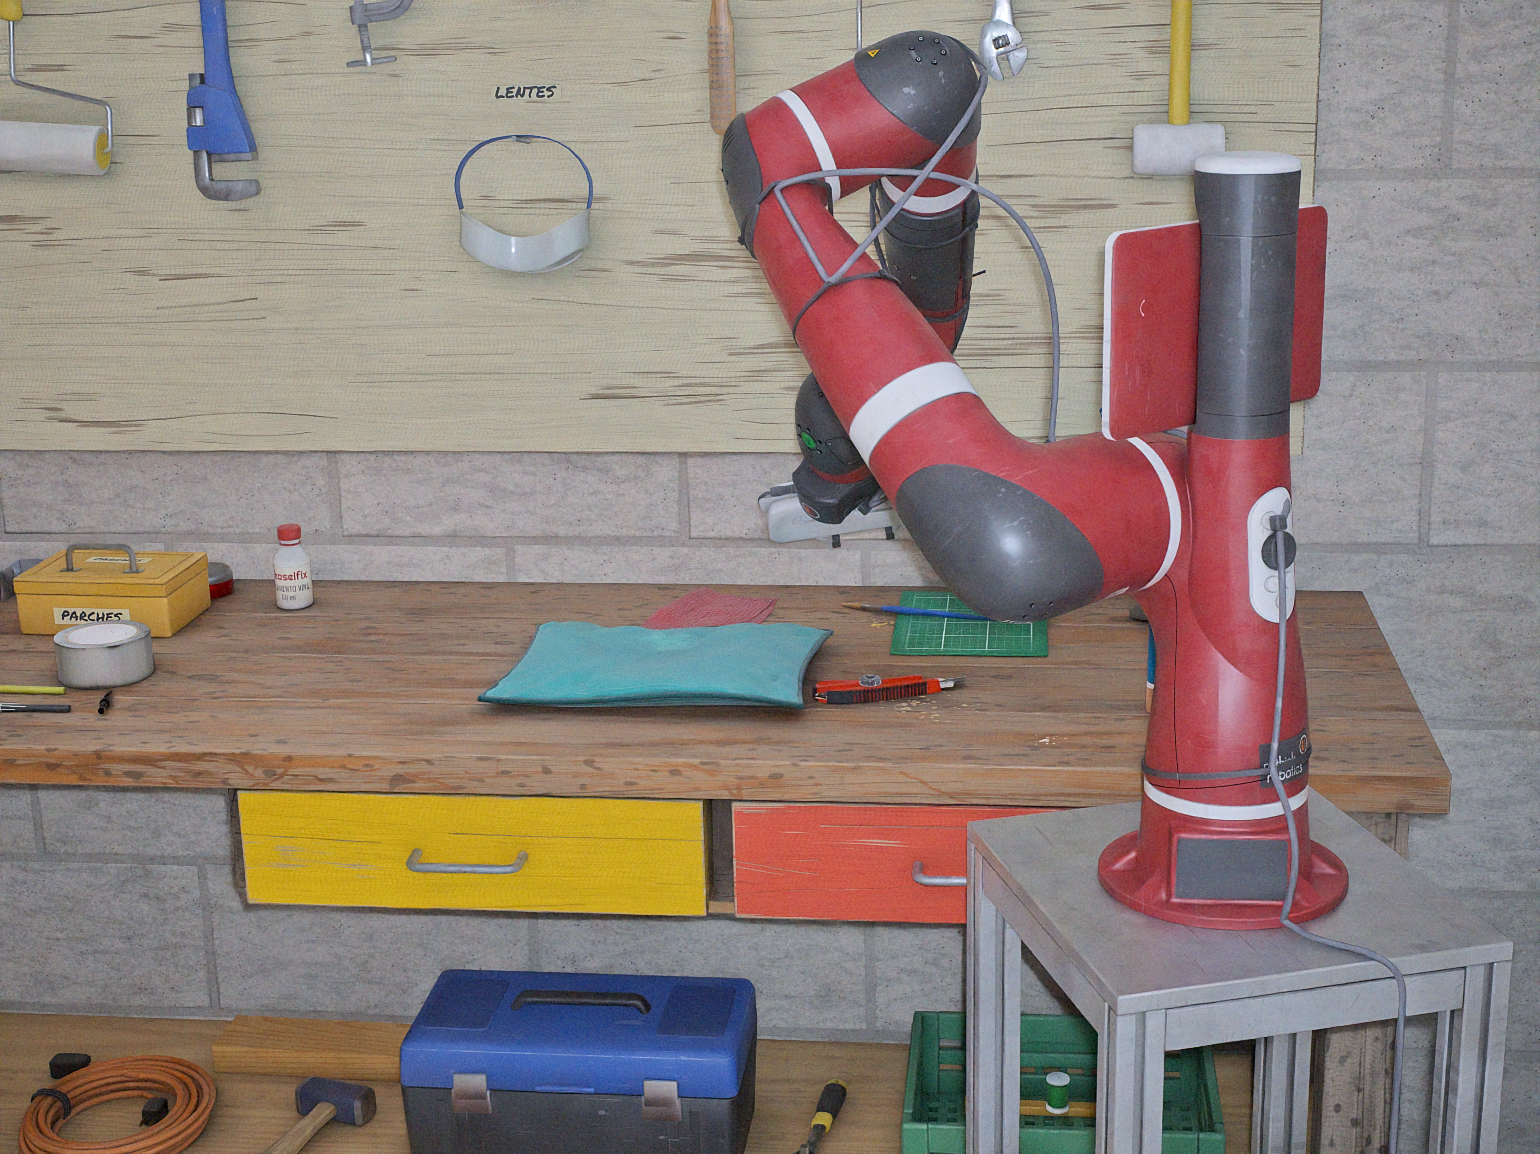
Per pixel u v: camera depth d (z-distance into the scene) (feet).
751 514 9.089
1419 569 8.848
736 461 9.034
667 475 9.085
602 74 8.593
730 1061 8.368
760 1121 9.019
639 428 8.971
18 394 9.225
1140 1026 5.627
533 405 8.993
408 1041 8.515
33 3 8.760
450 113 8.700
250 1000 9.980
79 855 9.880
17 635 8.687
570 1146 8.537
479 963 9.801
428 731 7.536
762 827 7.290
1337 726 7.391
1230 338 5.697
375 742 7.444
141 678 8.116
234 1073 9.492
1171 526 5.864
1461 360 8.605
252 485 9.298
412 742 7.437
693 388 8.900
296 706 7.811
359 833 7.458
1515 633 8.878
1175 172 8.246
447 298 8.909
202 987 9.989
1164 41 8.328
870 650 8.277
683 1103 8.419
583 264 8.809
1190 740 5.953
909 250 6.878
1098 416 8.751
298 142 8.799
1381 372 8.653
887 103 6.149
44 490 9.403
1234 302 5.668
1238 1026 5.678
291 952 9.889
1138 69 8.367
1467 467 8.714
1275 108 8.351
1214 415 5.771
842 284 5.916
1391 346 8.618
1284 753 5.937
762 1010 9.716
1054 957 6.024
